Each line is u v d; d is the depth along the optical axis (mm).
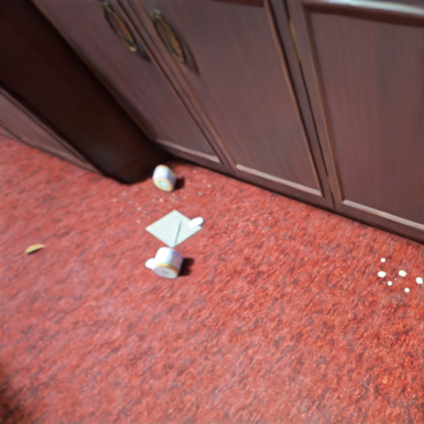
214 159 734
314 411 472
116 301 593
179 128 689
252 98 500
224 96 527
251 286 617
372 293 609
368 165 513
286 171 642
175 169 866
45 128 639
